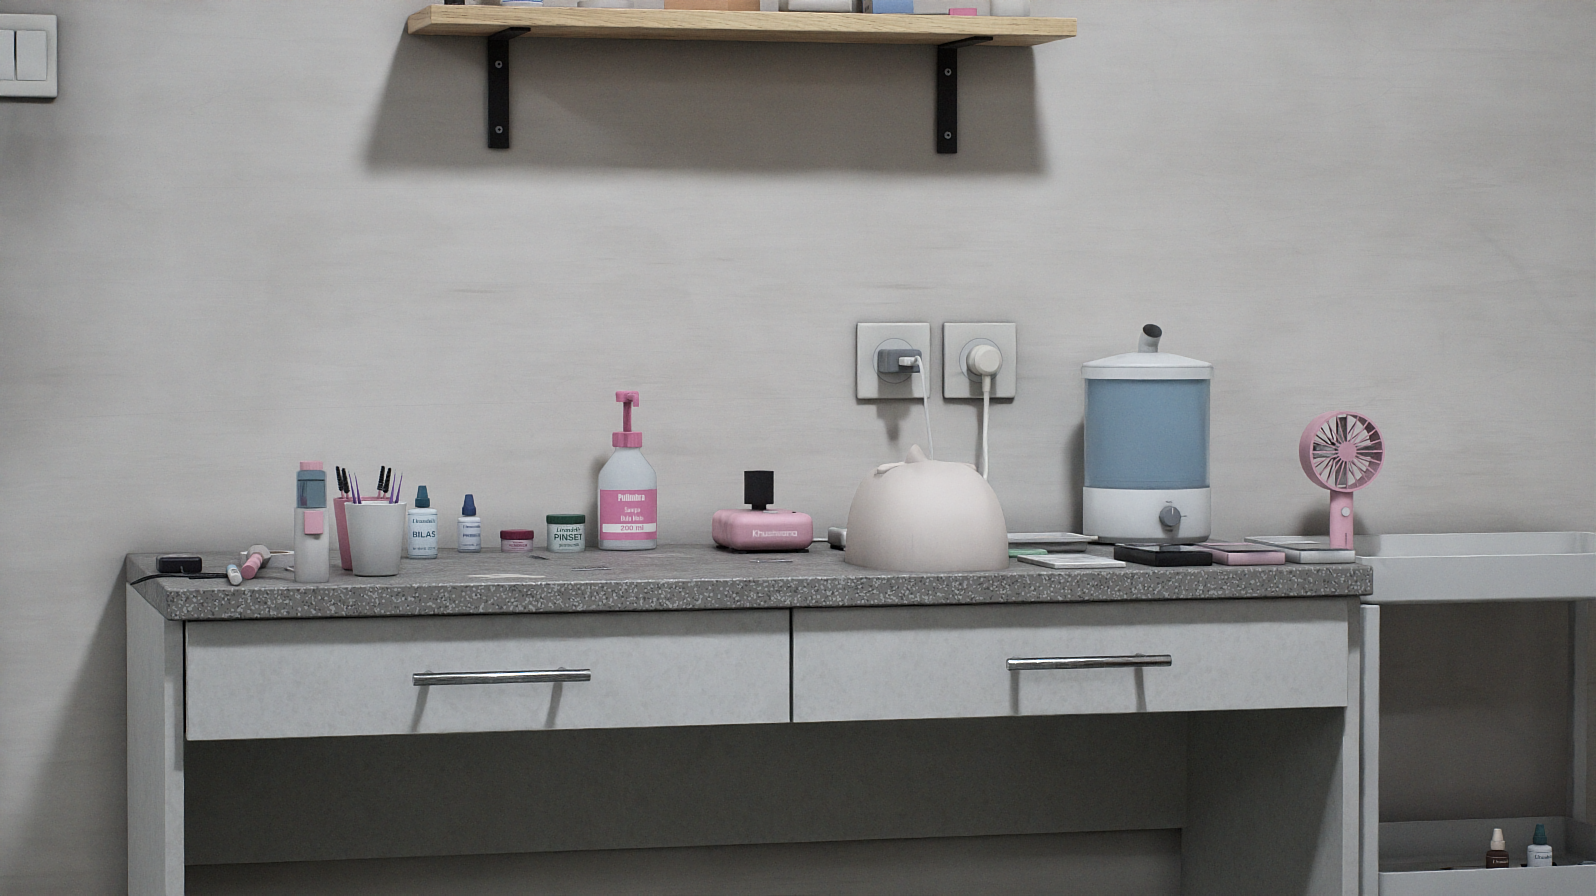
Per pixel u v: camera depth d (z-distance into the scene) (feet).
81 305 12.691
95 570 12.737
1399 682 13.976
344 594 11.304
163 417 12.775
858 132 13.362
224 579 11.536
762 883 13.378
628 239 13.163
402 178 12.952
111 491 12.740
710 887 13.330
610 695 11.582
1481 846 13.950
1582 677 13.974
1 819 12.689
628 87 13.143
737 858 13.351
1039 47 13.522
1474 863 13.840
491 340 13.053
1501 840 13.226
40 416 12.671
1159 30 13.636
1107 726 13.612
